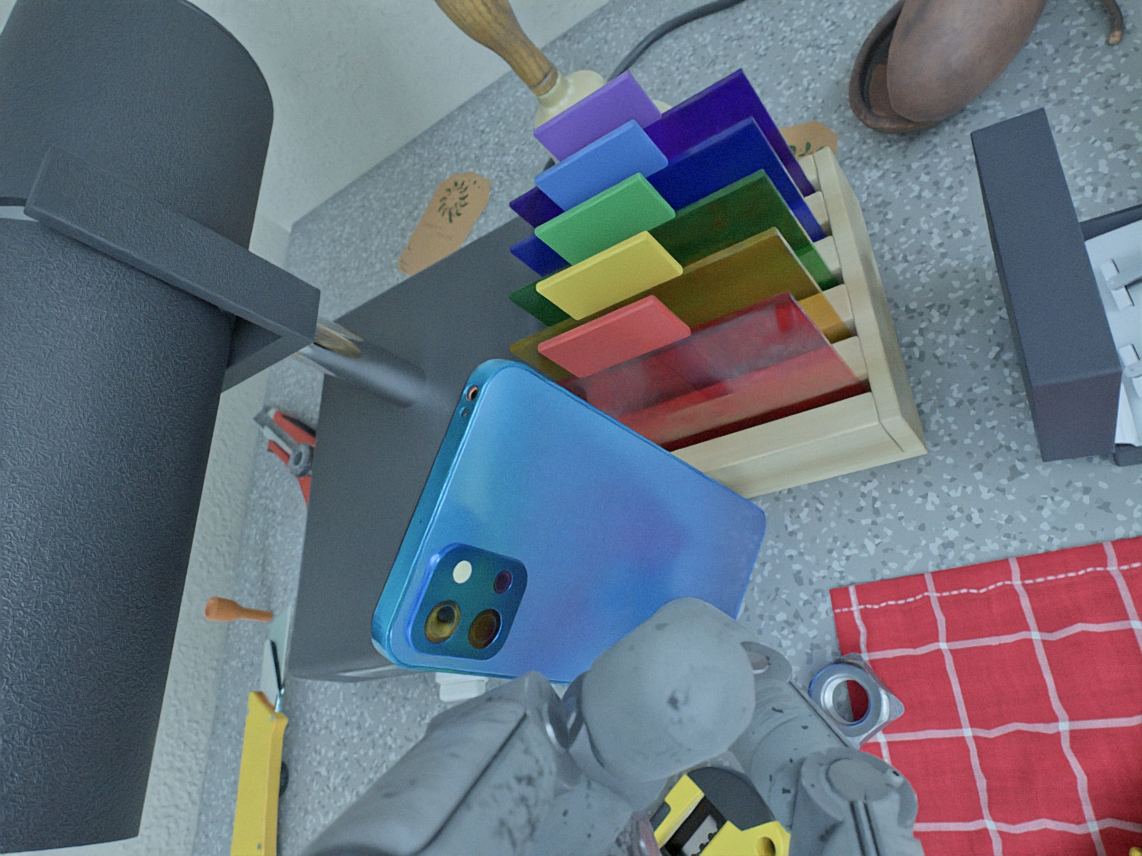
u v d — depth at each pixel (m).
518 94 0.500
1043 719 0.215
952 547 0.246
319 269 0.590
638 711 0.098
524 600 0.190
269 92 0.311
